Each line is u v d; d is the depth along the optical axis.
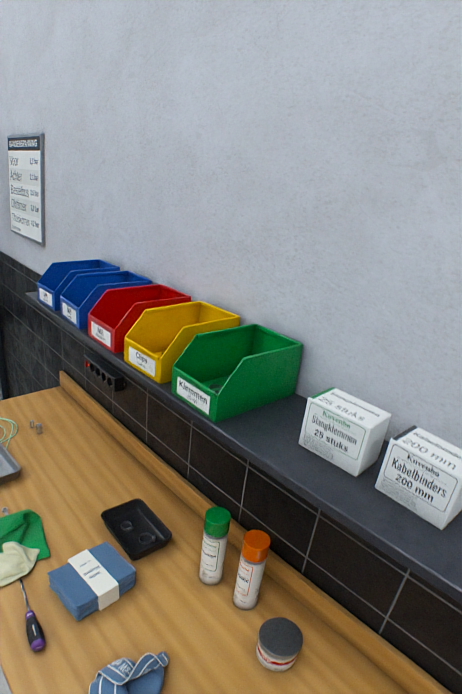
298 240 0.931
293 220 0.929
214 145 1.048
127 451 1.671
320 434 0.777
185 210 1.180
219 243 1.111
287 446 0.807
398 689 0.924
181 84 1.086
